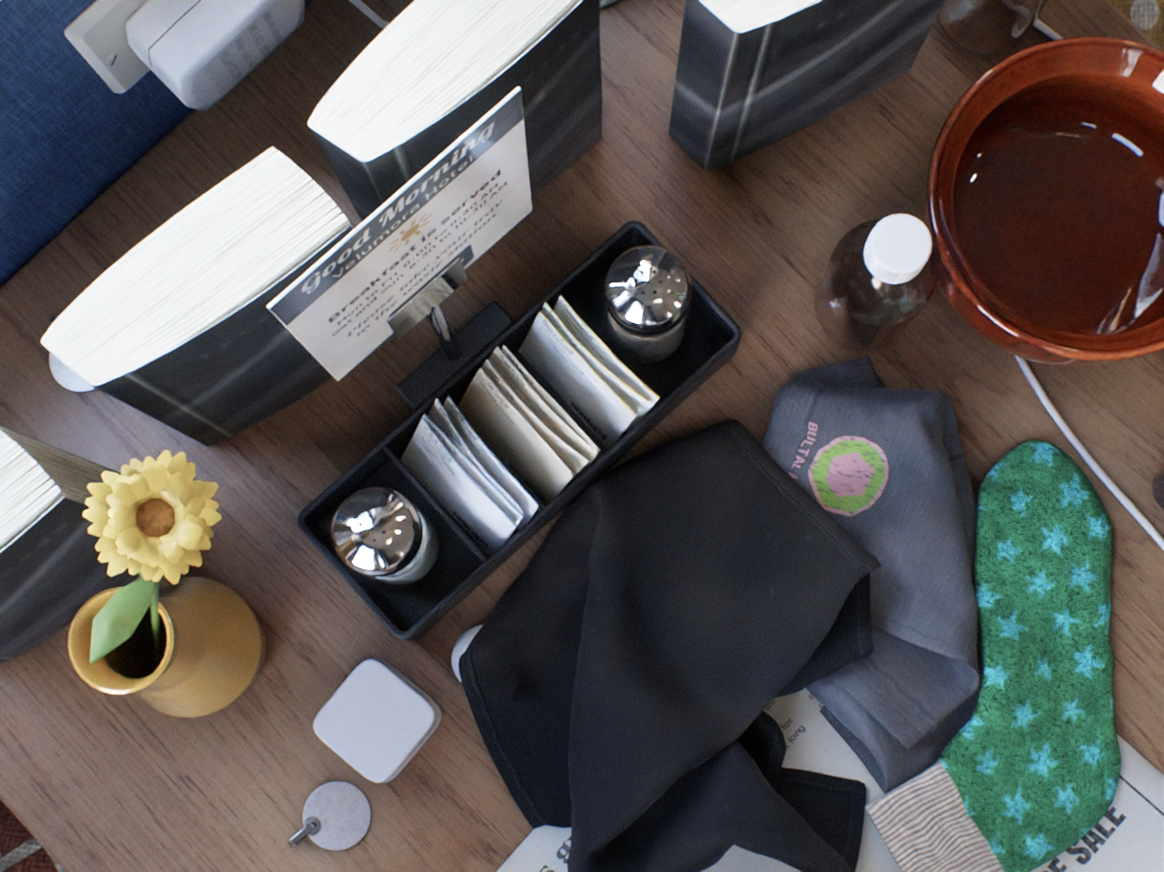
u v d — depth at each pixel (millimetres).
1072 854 731
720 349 733
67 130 727
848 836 730
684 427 763
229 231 600
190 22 676
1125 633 744
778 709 743
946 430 744
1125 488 753
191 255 599
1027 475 746
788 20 611
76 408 772
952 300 724
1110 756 726
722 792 705
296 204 601
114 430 770
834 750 739
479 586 755
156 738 749
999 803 722
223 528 762
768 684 717
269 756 747
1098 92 736
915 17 703
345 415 768
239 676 705
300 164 785
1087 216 759
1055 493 745
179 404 669
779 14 606
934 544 727
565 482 729
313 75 791
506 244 777
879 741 721
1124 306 750
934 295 768
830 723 740
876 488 737
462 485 729
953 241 696
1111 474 754
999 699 720
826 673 720
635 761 704
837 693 727
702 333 764
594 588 732
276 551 760
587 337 732
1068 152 761
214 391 677
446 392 737
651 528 740
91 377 594
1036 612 737
